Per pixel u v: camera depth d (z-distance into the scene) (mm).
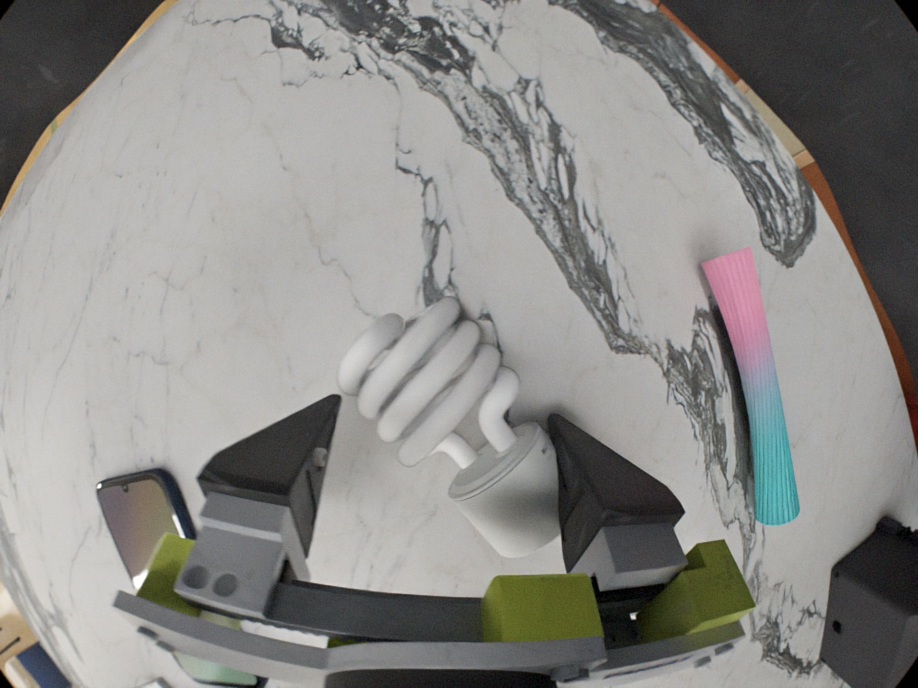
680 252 170
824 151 154
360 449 175
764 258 168
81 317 182
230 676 170
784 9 108
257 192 177
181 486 179
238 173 178
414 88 174
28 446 185
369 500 175
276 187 177
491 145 173
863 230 152
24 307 185
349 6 176
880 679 94
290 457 98
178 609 67
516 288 173
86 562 183
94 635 184
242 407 177
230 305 178
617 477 106
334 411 131
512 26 173
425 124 174
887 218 131
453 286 174
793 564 166
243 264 177
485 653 57
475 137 173
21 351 185
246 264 177
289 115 177
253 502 84
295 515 90
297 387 176
